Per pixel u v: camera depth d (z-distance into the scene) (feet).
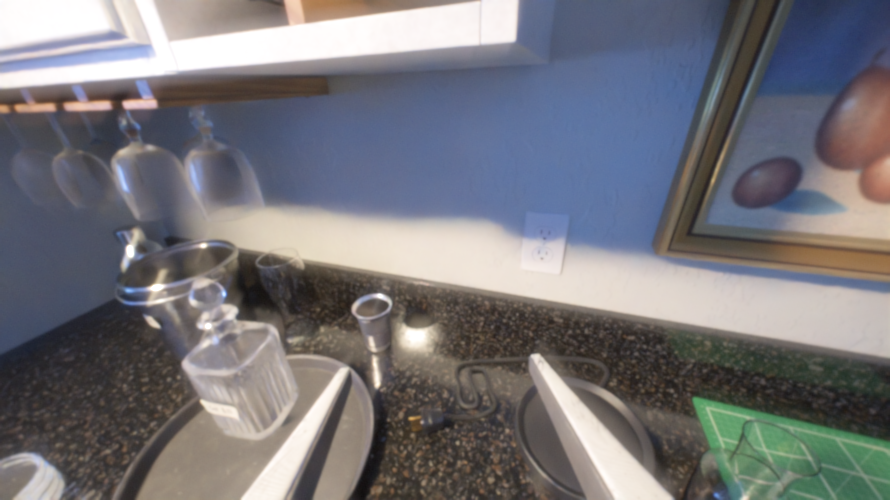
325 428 0.356
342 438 1.535
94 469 1.469
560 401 0.365
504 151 1.620
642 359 1.823
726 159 1.258
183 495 1.346
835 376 1.506
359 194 2.060
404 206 1.983
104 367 2.024
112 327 2.373
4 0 0.864
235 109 2.089
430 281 2.156
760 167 1.241
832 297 1.421
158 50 0.753
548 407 0.392
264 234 2.572
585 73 1.355
